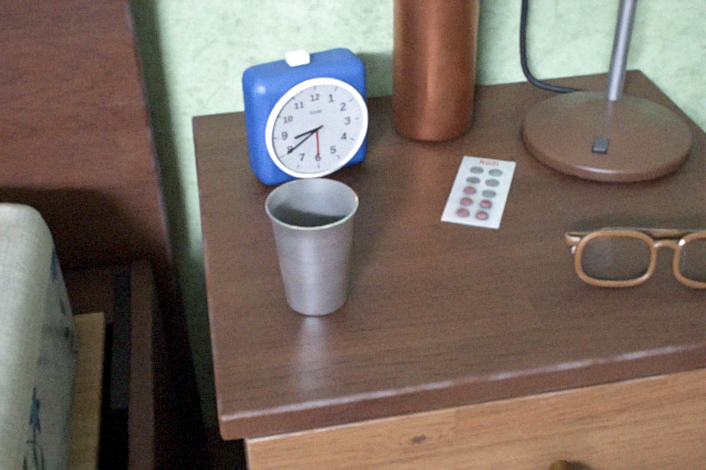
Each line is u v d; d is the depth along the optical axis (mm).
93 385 720
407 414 571
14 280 620
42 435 585
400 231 690
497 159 773
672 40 916
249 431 549
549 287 631
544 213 705
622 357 574
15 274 626
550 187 735
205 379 1061
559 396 586
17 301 606
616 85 800
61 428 647
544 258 658
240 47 835
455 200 721
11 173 802
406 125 795
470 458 605
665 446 637
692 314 604
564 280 637
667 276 638
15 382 553
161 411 782
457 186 738
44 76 757
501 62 894
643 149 746
